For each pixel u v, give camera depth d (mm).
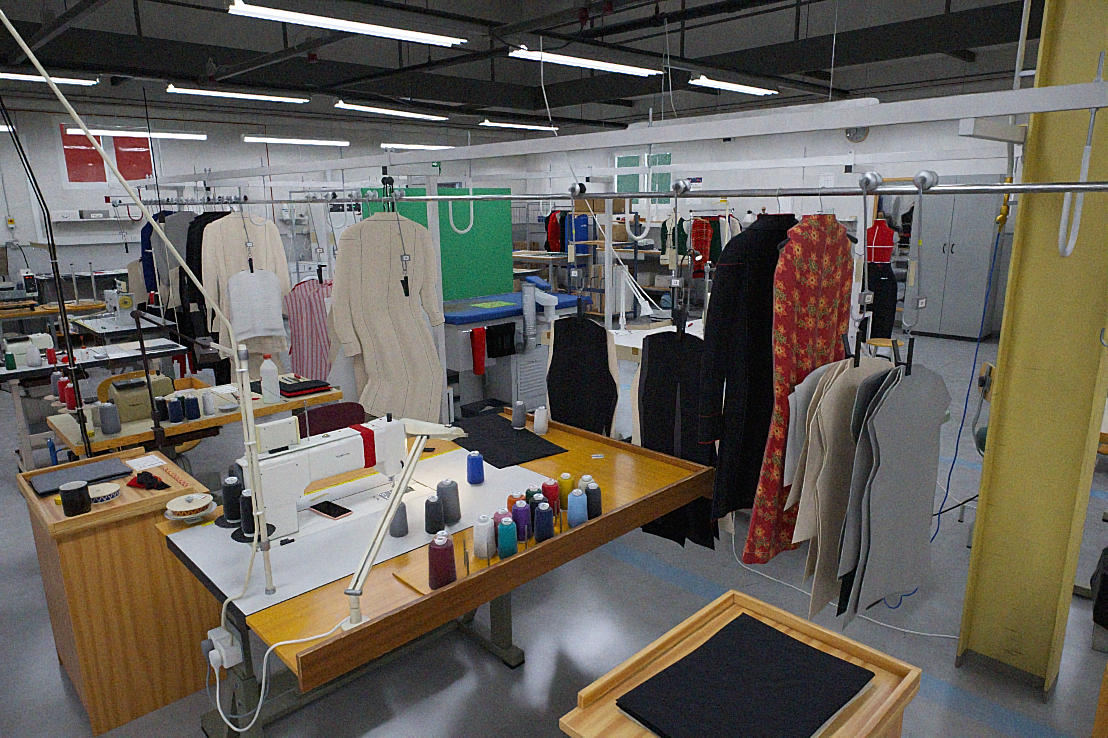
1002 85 8267
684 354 2646
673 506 2377
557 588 3299
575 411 3109
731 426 2320
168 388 3400
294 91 8307
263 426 2042
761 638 1550
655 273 11929
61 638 2594
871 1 9186
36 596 3294
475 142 13382
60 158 9113
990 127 2041
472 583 1804
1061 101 1806
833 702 1347
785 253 2108
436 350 4269
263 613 1727
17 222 8851
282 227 11134
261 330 5565
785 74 9173
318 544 2072
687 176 11625
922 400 2095
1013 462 2519
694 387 2625
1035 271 2374
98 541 2326
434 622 1737
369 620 1621
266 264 5564
